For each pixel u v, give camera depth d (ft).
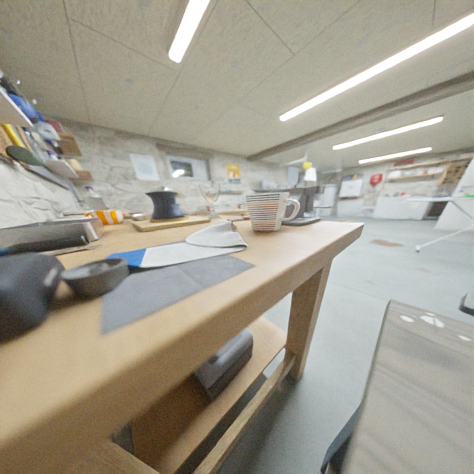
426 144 9.953
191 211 9.005
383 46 3.200
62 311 0.317
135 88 3.960
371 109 5.523
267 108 5.129
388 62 3.426
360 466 0.281
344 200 17.750
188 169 25.148
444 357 0.457
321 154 10.923
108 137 5.856
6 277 0.247
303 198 1.310
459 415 0.338
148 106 4.694
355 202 17.033
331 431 1.561
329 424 1.610
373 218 15.549
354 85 4.283
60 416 0.165
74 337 0.250
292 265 0.480
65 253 0.758
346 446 0.949
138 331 0.255
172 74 3.599
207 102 4.659
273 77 3.850
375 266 5.105
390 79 4.133
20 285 0.258
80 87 3.831
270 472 1.345
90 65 3.264
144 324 0.269
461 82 4.144
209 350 0.311
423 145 10.131
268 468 1.366
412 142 9.405
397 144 9.630
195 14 2.366
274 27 2.738
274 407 1.766
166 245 0.780
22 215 1.442
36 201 1.875
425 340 0.513
